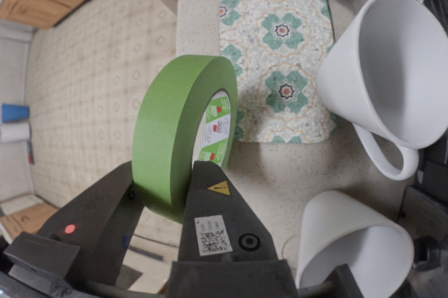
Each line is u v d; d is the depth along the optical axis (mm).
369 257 120
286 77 171
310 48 159
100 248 57
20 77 1904
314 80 163
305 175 183
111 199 78
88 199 76
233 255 50
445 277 53
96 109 1461
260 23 169
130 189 89
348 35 73
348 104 94
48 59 1696
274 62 172
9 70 1682
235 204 79
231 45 182
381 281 94
